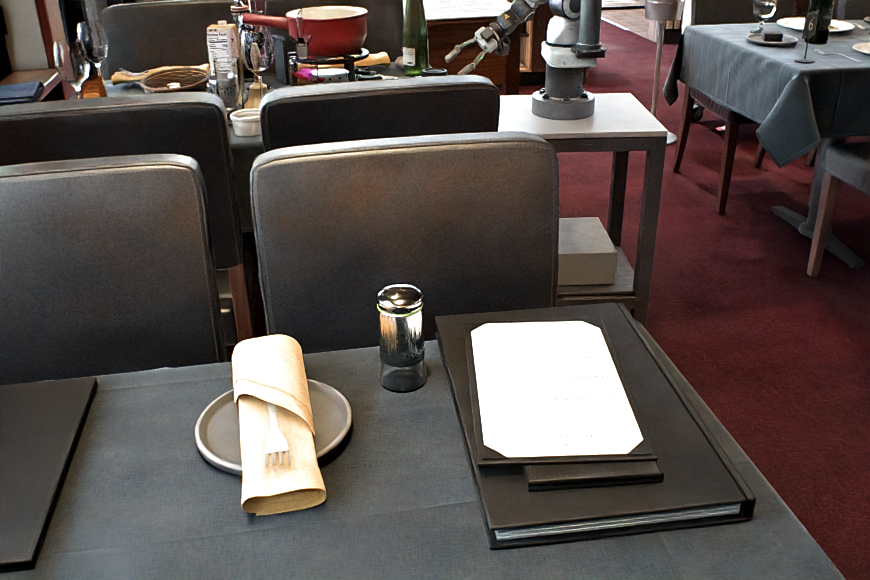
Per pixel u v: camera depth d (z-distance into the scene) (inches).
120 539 29.52
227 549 29.05
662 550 28.61
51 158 58.33
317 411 35.62
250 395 35.57
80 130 57.38
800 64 96.89
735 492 29.52
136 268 46.20
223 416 35.40
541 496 29.60
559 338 38.09
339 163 46.10
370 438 34.63
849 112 97.37
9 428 34.73
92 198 44.69
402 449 33.94
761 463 77.80
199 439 33.51
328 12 85.91
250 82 92.79
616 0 318.58
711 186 144.35
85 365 47.51
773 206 132.52
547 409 33.17
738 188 143.29
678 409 34.12
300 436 32.93
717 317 102.96
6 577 27.89
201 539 29.50
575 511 28.87
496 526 28.32
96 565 28.40
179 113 58.06
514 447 31.06
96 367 47.69
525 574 27.79
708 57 114.39
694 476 30.36
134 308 46.91
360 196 46.63
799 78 94.34
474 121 62.49
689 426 33.07
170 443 34.52
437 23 122.71
